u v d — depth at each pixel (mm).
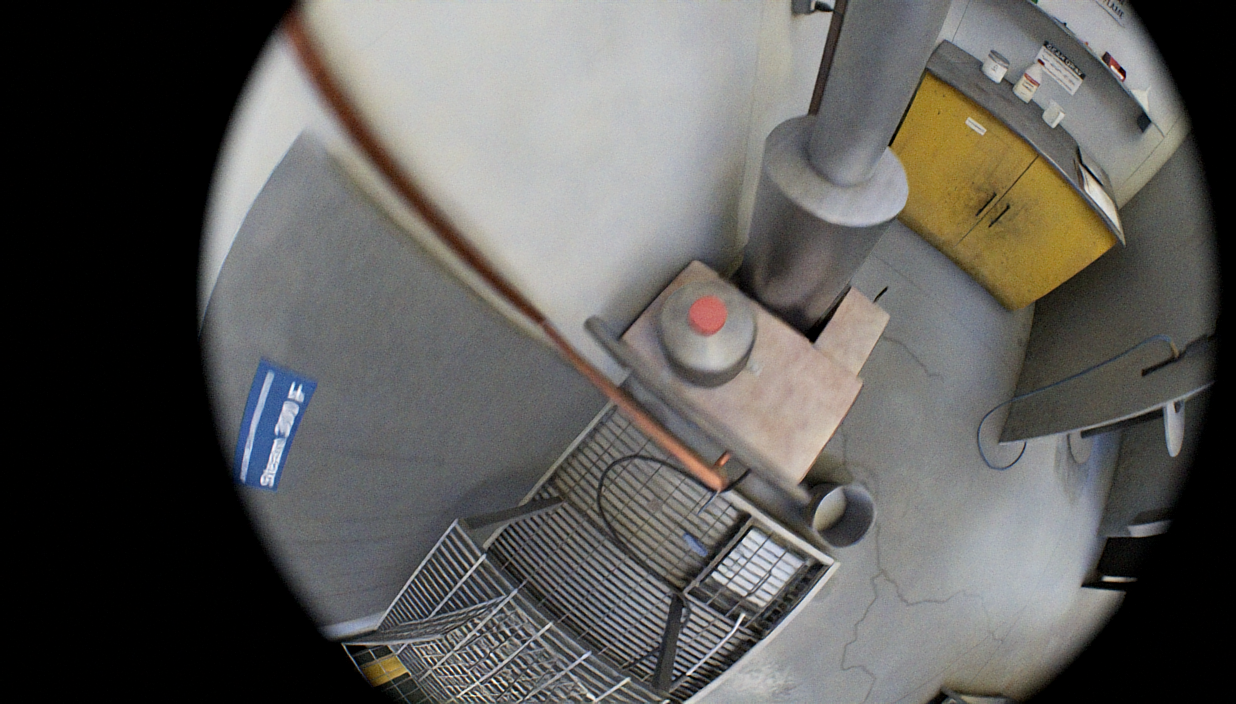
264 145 90
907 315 1508
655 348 803
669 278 1132
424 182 302
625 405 566
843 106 400
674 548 1107
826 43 908
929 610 918
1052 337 1224
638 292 1003
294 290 167
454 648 364
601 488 1098
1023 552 958
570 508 1154
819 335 951
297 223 149
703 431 445
